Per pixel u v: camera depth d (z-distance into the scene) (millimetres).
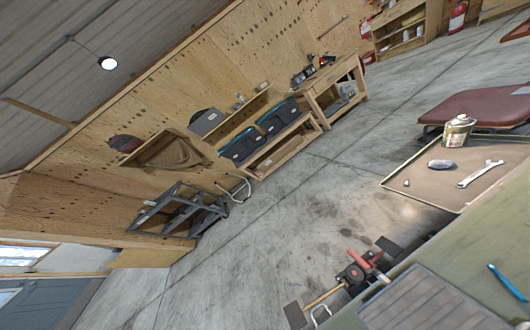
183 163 1752
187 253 1813
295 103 1694
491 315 226
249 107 1867
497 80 1100
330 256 888
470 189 451
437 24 2092
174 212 1979
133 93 1373
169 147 1610
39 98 2385
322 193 1277
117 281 2404
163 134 1561
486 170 459
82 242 1200
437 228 711
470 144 540
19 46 1677
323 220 1086
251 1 1374
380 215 894
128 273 2384
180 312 1225
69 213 1263
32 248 2633
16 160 3275
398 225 807
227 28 1403
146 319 1394
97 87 3046
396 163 1082
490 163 464
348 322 373
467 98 769
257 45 1567
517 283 285
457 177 491
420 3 1883
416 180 557
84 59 2331
